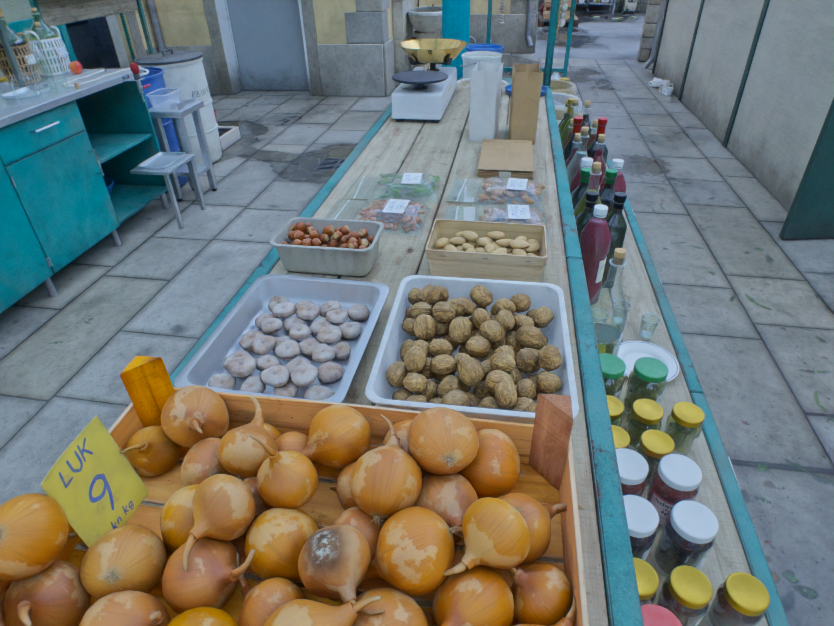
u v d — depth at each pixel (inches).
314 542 17.18
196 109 132.95
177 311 99.48
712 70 187.51
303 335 30.96
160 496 22.72
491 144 58.84
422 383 25.61
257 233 125.70
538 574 17.63
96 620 15.86
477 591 16.56
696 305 97.69
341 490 20.93
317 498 22.55
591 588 19.30
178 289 105.89
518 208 43.72
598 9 519.03
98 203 111.76
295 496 19.23
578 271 37.82
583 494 22.65
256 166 164.07
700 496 36.35
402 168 55.70
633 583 19.40
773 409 75.70
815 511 61.85
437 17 235.15
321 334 30.73
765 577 31.44
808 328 91.24
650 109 211.10
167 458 23.01
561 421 20.60
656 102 220.26
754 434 71.97
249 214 134.72
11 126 89.64
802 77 127.20
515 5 308.06
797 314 94.72
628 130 187.85
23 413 78.00
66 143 101.84
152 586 18.31
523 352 27.36
